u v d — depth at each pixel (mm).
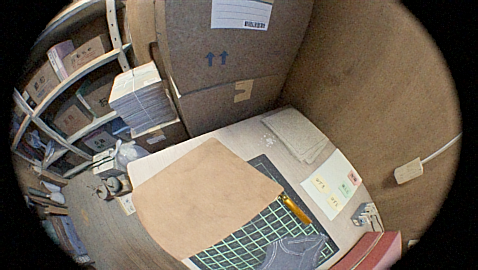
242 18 137
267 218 205
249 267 113
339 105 280
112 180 621
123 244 360
